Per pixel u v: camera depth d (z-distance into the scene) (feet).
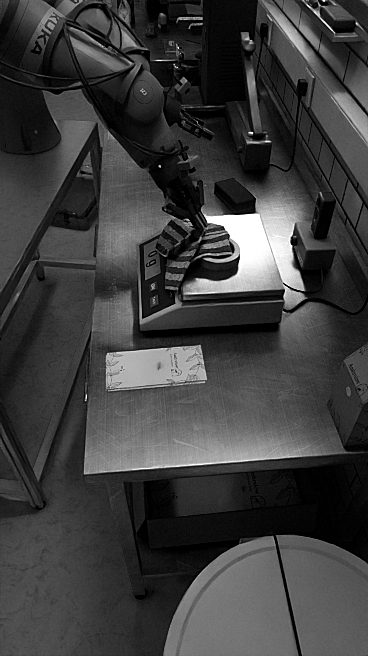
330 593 3.086
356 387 2.795
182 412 3.235
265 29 5.974
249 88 5.376
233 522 4.635
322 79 4.452
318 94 4.515
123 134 3.304
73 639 4.871
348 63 4.210
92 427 3.151
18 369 7.249
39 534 5.584
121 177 5.339
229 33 5.847
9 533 5.589
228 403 3.287
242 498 5.094
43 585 5.213
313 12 4.242
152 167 3.459
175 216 3.572
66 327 7.851
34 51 2.971
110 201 5.004
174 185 3.513
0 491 5.536
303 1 4.480
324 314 3.882
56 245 9.350
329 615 3.001
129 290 4.065
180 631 2.917
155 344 3.650
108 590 5.183
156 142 3.319
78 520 5.698
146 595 5.152
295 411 3.245
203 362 3.511
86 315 8.042
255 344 3.656
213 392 3.349
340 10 4.008
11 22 2.855
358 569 3.168
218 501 5.071
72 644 4.842
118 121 3.226
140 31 8.998
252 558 3.230
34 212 5.047
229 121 6.103
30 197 5.246
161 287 3.761
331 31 3.877
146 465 2.968
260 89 6.939
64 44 2.986
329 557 3.235
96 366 3.501
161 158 3.410
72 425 6.588
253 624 2.965
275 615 2.999
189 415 3.219
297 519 4.711
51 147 6.008
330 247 4.084
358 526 4.176
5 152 5.946
